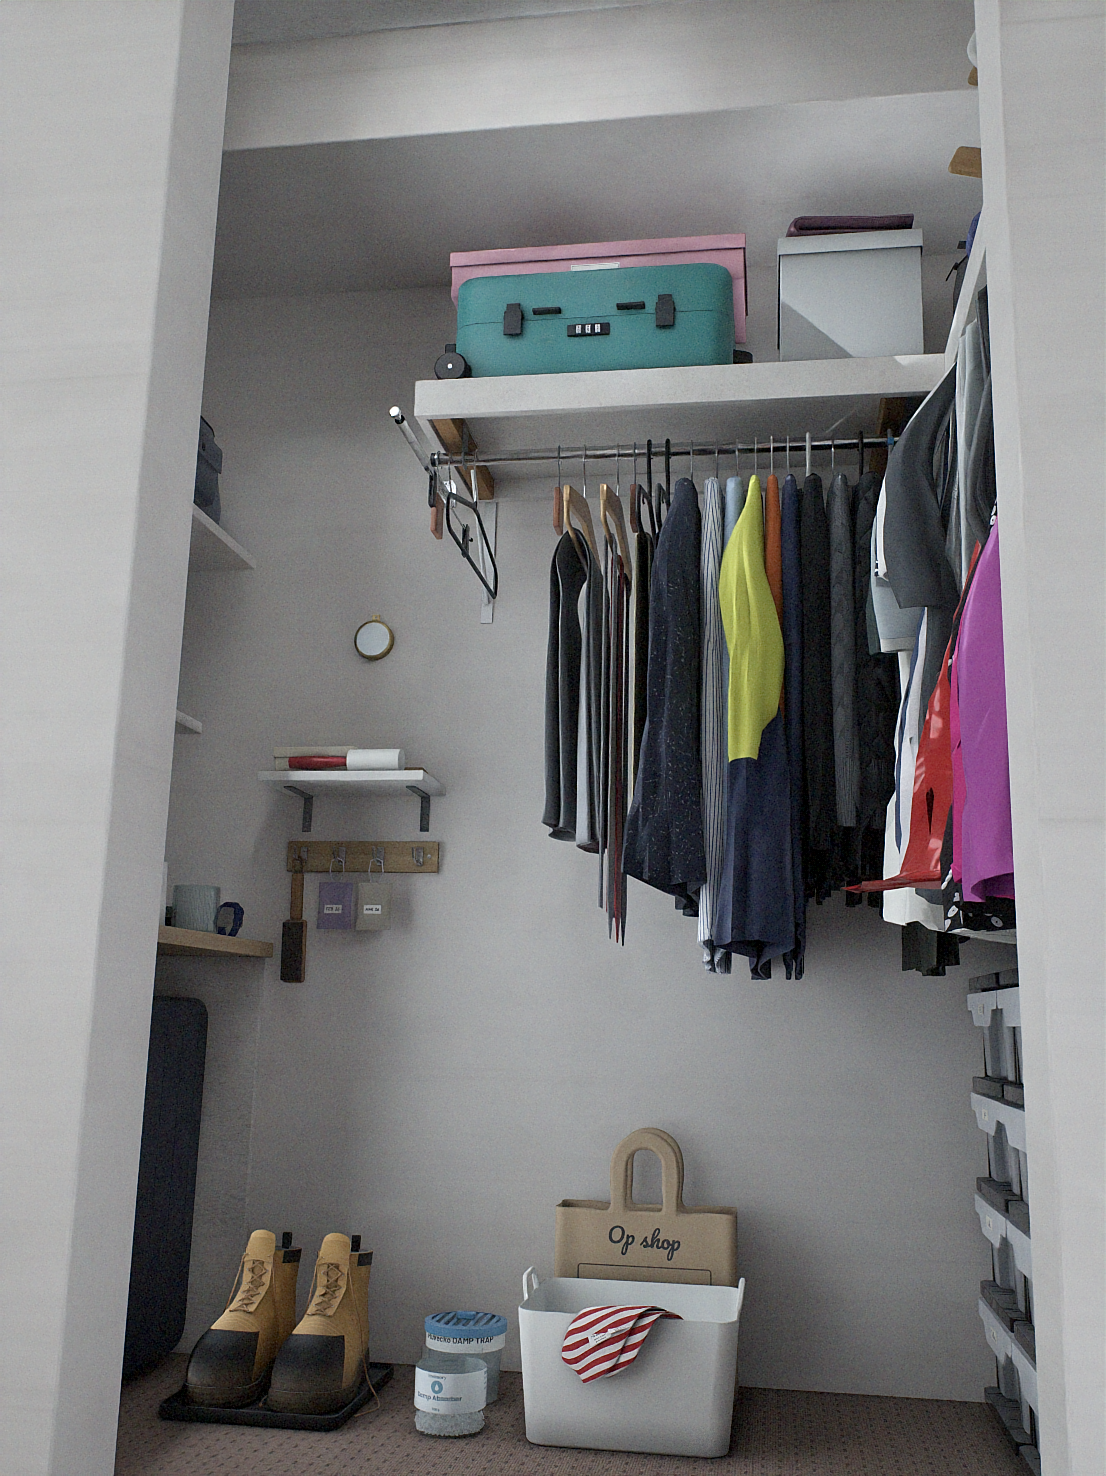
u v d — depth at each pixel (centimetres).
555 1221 234.7
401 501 280.6
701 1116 246.3
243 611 281.2
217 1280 251.1
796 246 237.7
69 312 120.3
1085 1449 89.7
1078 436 103.7
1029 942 101.8
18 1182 104.8
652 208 259.8
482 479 265.1
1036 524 102.8
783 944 197.0
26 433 118.4
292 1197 254.9
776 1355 236.1
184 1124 246.2
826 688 205.5
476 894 261.2
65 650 113.5
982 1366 230.7
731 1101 246.0
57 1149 104.8
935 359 224.2
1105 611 100.6
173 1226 241.4
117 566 114.3
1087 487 102.7
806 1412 221.0
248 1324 219.8
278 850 269.3
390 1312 247.8
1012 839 108.6
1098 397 104.0
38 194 123.4
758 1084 245.9
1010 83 110.5
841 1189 240.0
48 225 122.5
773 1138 243.5
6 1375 101.9
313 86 245.4
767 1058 246.5
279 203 261.1
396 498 280.9
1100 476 102.8
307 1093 258.5
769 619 203.0
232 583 282.9
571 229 267.4
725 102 231.6
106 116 123.9
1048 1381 96.2
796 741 204.8
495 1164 250.3
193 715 278.1
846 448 237.3
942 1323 233.0
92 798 110.4
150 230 120.7
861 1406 225.3
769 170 247.4
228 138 246.0
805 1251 238.8
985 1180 225.5
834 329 233.9
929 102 228.2
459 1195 250.2
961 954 244.9
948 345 219.2
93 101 124.5
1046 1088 96.0
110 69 125.0
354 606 277.5
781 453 260.5
